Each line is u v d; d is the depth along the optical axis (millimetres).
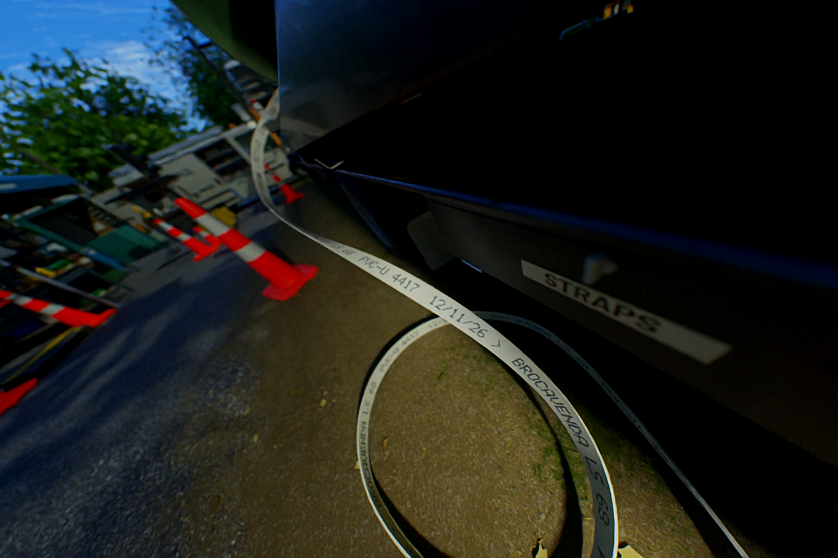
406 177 495
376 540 570
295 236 2868
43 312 2757
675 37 487
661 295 188
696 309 173
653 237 103
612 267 202
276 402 1004
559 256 254
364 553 560
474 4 85
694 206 161
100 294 3476
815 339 130
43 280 2875
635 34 622
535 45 133
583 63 589
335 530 612
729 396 205
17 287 3054
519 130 151
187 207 1262
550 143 349
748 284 138
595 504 463
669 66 431
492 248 369
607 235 118
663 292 185
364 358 1017
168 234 7907
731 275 142
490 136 143
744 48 132
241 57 1922
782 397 167
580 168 158
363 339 1107
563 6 68
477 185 326
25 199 4158
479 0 83
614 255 197
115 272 5081
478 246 406
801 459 445
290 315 1506
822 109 190
